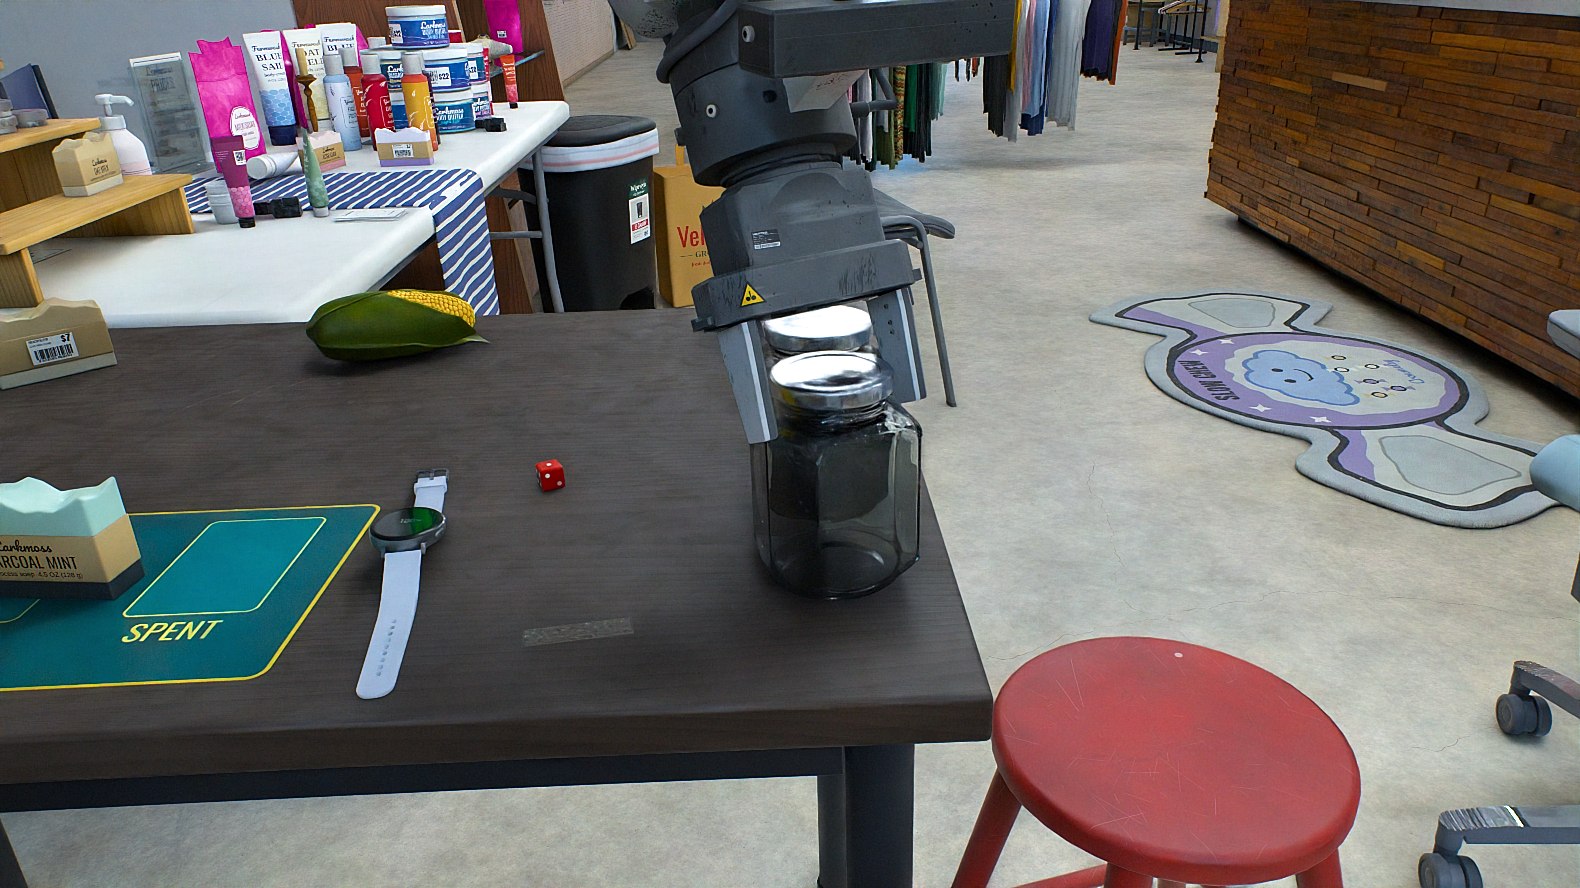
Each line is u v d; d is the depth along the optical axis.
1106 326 3.334
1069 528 2.192
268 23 3.013
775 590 0.615
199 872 1.439
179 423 0.875
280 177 1.874
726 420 0.842
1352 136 3.401
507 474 0.767
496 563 0.653
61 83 3.069
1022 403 2.798
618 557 0.655
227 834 1.499
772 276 0.542
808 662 0.551
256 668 0.564
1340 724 1.626
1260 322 3.276
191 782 0.583
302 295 1.208
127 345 1.064
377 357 0.980
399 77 2.319
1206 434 2.584
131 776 0.531
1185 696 0.984
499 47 3.736
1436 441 2.476
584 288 3.194
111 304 1.198
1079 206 4.860
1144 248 4.158
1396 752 1.568
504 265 3.299
